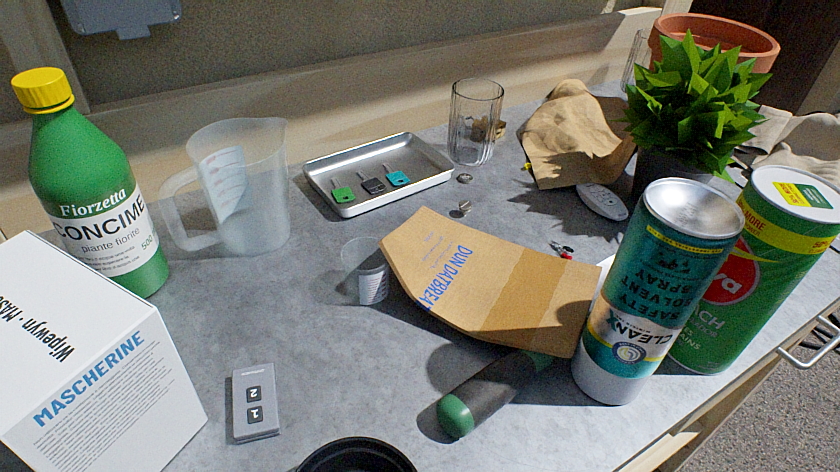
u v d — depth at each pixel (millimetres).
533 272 504
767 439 1290
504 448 371
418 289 454
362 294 459
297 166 642
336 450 332
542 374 422
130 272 435
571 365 424
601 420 392
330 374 413
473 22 718
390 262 442
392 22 650
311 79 588
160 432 331
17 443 236
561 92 773
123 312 284
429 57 658
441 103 717
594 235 564
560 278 493
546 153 676
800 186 341
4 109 482
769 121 685
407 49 647
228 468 351
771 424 1323
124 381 285
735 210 302
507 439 377
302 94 594
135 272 439
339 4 599
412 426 382
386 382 410
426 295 454
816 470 1228
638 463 989
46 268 307
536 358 406
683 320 331
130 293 294
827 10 1609
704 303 392
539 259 521
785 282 347
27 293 291
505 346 442
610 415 395
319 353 428
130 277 438
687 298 312
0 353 259
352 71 610
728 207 307
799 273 342
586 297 463
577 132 684
